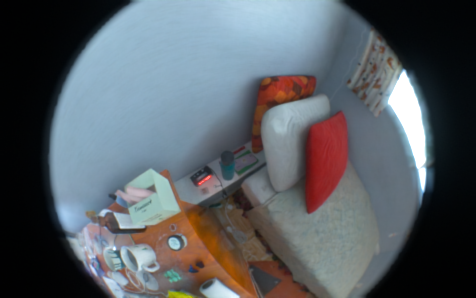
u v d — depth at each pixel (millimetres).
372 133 436
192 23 100
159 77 179
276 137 379
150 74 156
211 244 314
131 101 169
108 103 116
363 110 445
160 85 198
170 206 229
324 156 354
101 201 240
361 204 499
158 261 178
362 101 416
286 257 504
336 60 407
